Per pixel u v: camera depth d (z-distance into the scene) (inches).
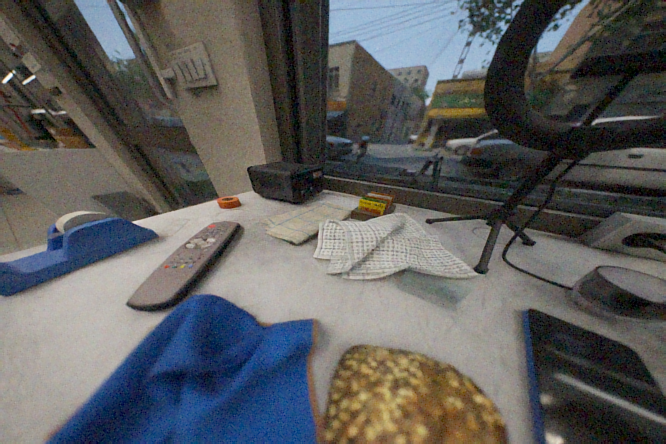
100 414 3.68
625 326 6.97
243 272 9.00
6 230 54.64
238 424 4.15
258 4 14.13
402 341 6.22
